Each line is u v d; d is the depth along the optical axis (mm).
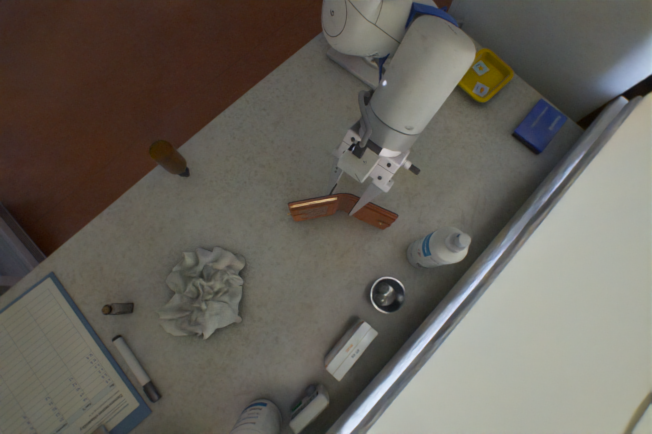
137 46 1652
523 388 261
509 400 263
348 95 669
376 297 564
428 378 401
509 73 678
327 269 588
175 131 1556
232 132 639
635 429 173
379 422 412
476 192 634
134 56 1639
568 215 438
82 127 1540
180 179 613
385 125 359
